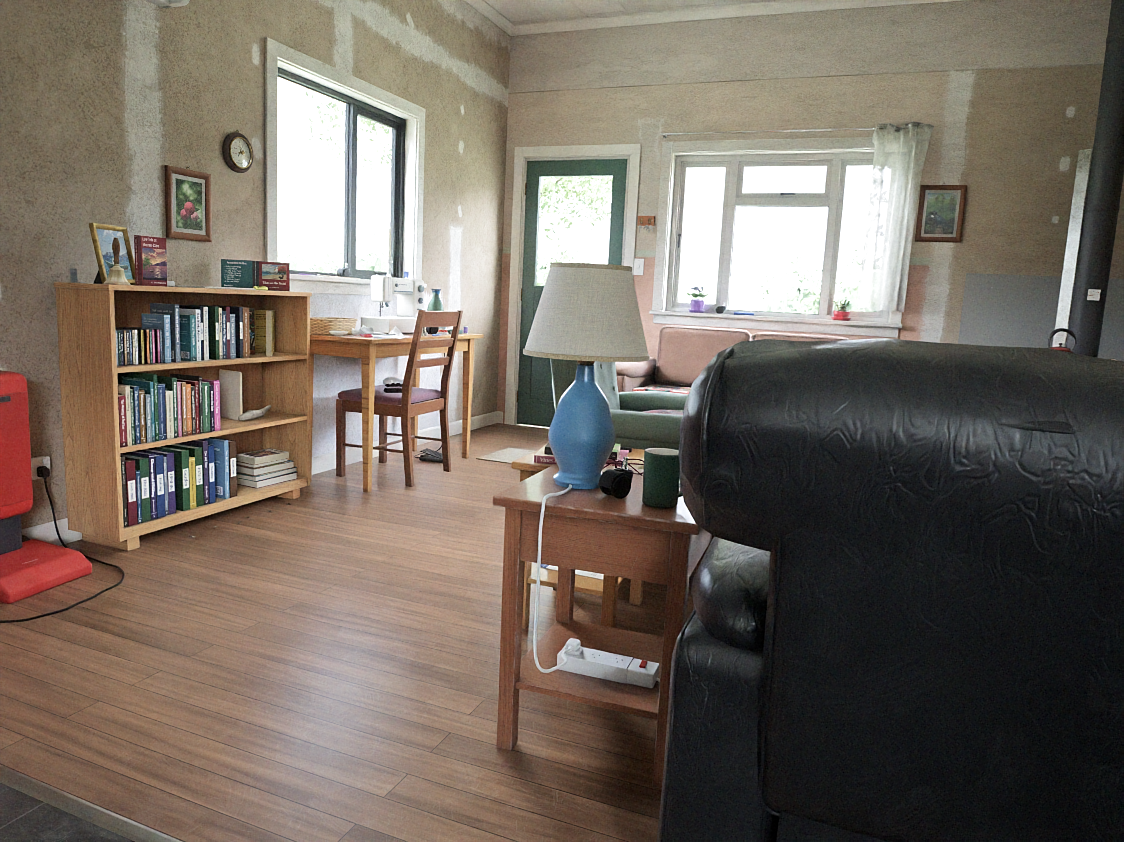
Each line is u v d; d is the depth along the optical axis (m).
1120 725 0.813
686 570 1.460
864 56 4.731
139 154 2.904
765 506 0.879
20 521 2.452
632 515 1.463
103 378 2.607
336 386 4.149
